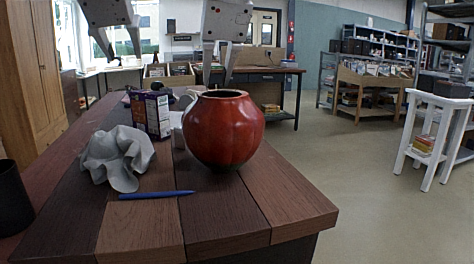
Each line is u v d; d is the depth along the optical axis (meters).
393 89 4.540
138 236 0.315
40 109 2.120
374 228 1.479
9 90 1.732
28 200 0.309
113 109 0.997
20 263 0.245
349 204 1.757
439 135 1.657
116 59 4.685
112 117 0.878
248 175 0.490
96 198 0.391
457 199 1.697
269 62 3.485
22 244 0.266
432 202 1.692
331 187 1.995
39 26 2.052
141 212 0.366
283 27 5.884
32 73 1.957
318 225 0.378
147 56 5.233
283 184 0.458
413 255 1.208
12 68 1.682
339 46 4.040
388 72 3.883
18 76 1.723
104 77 5.037
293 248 0.404
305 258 0.427
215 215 0.370
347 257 1.264
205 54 0.391
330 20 6.177
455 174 2.113
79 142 0.635
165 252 0.305
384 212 1.633
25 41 1.812
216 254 0.333
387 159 2.500
